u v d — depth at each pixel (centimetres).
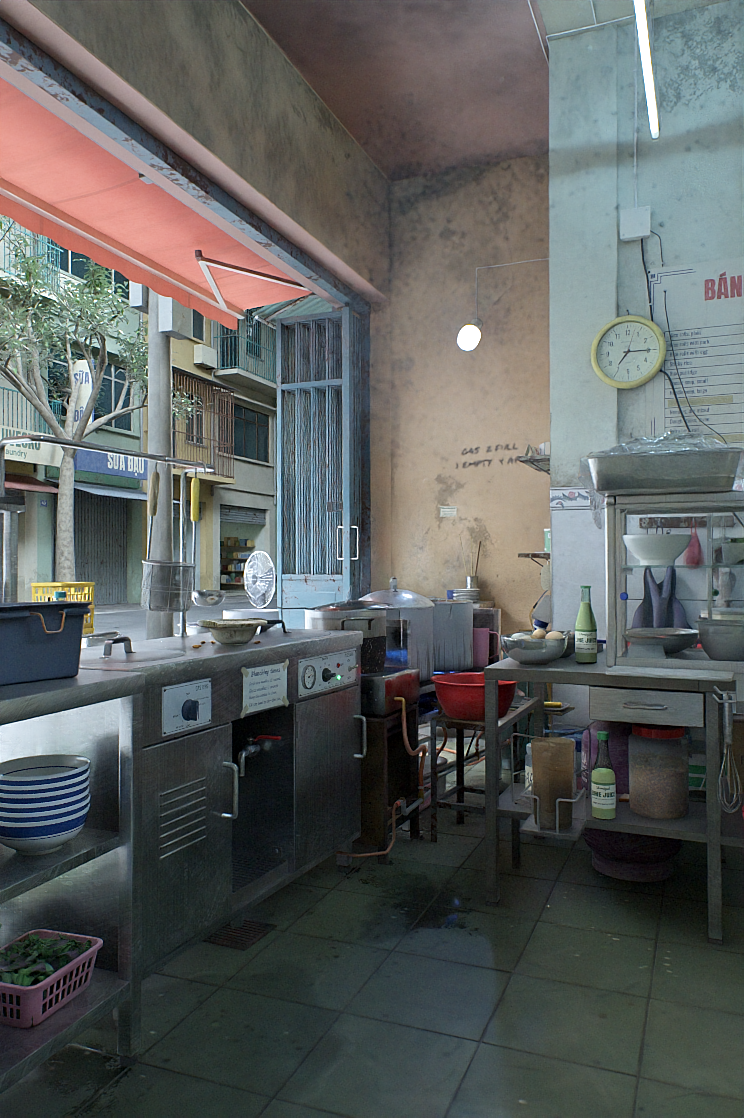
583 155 356.8
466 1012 178.3
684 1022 174.7
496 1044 166.6
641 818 223.7
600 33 354.9
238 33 335.0
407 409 487.9
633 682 218.1
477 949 206.9
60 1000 149.5
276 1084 154.3
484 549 470.1
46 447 1677.2
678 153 344.8
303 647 229.9
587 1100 149.5
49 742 170.0
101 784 165.1
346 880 251.9
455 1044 166.5
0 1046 138.9
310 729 233.2
